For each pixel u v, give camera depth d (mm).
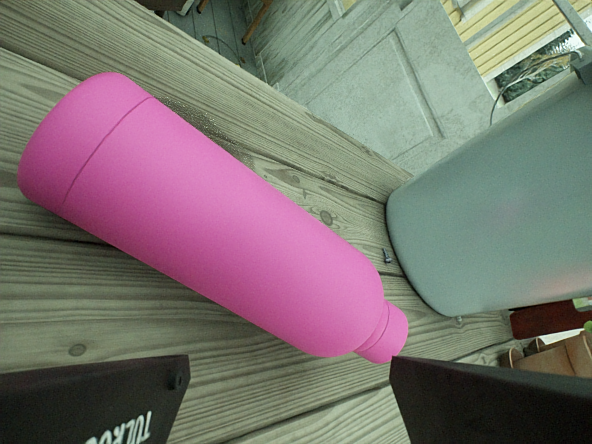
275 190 184
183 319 200
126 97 145
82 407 62
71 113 131
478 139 415
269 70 2027
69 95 133
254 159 315
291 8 1969
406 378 109
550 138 336
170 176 145
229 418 196
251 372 219
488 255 374
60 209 147
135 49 263
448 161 433
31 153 131
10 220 160
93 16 247
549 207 331
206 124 287
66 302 162
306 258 172
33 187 139
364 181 483
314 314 177
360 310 185
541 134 344
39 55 204
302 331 182
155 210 145
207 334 207
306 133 414
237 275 162
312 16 1839
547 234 337
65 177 135
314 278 173
